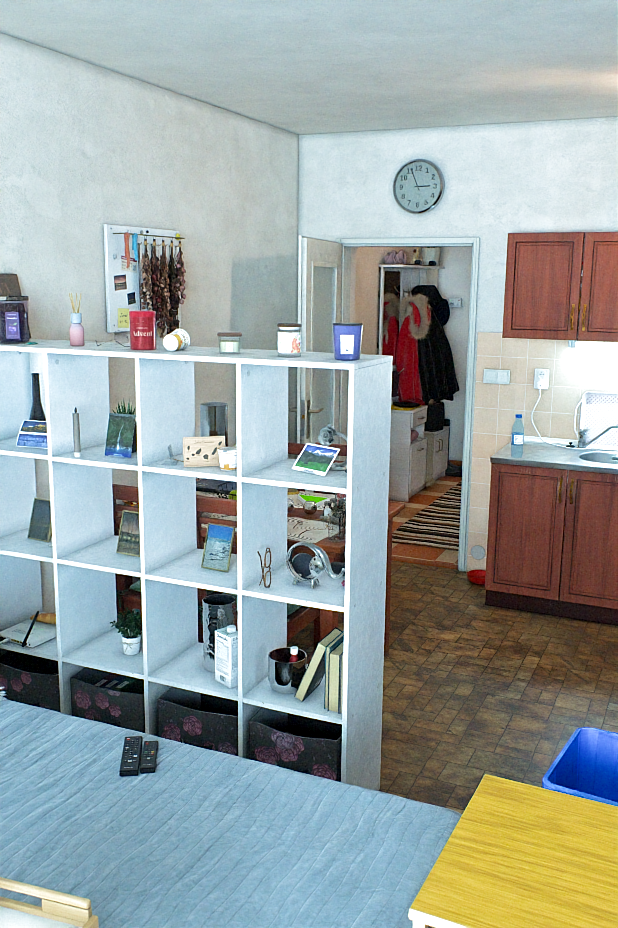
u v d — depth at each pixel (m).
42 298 3.592
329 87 4.137
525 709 3.815
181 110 4.356
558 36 3.226
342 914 1.808
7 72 3.310
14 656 3.547
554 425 5.216
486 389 5.340
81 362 3.216
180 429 3.165
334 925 1.780
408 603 5.043
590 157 4.886
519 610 4.955
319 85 4.096
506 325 4.916
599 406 5.086
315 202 5.570
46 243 3.583
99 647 3.356
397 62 3.643
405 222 5.364
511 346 5.235
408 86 4.096
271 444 2.996
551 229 5.035
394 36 3.252
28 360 3.500
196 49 3.471
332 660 2.850
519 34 3.206
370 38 3.283
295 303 5.712
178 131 4.349
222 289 4.868
